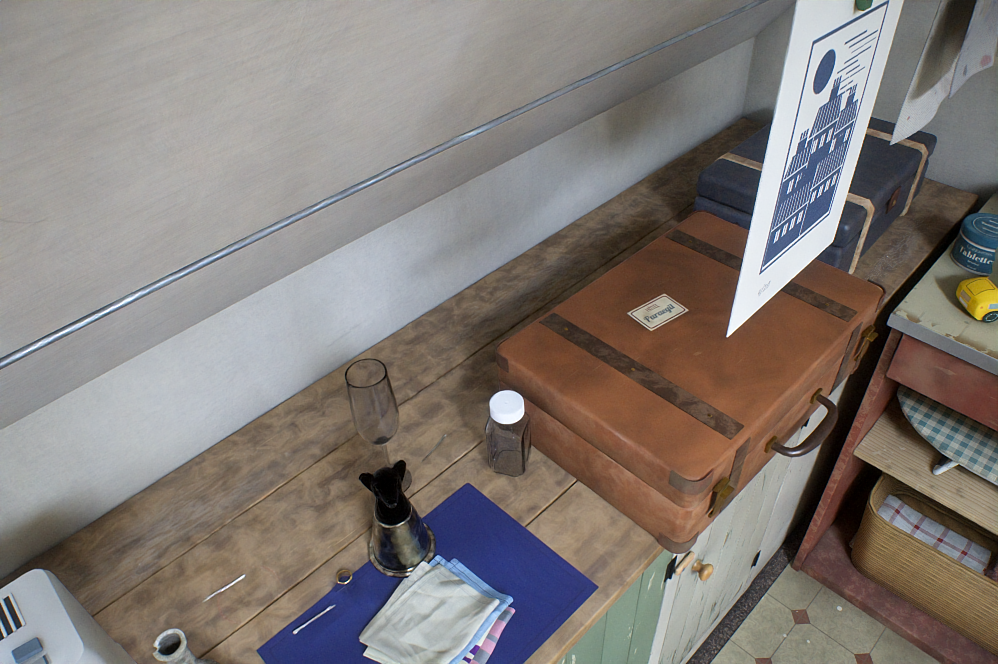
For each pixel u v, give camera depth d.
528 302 1.305
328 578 0.904
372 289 1.183
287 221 0.181
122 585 0.908
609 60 1.036
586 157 1.439
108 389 0.920
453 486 1.003
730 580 1.519
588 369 0.950
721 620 1.692
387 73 0.597
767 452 0.943
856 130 0.460
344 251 1.103
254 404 1.113
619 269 1.113
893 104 1.550
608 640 1.027
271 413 1.129
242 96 0.481
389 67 0.588
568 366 0.956
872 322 1.063
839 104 0.417
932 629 1.600
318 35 0.469
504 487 0.998
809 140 0.408
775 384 0.910
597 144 1.445
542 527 0.945
